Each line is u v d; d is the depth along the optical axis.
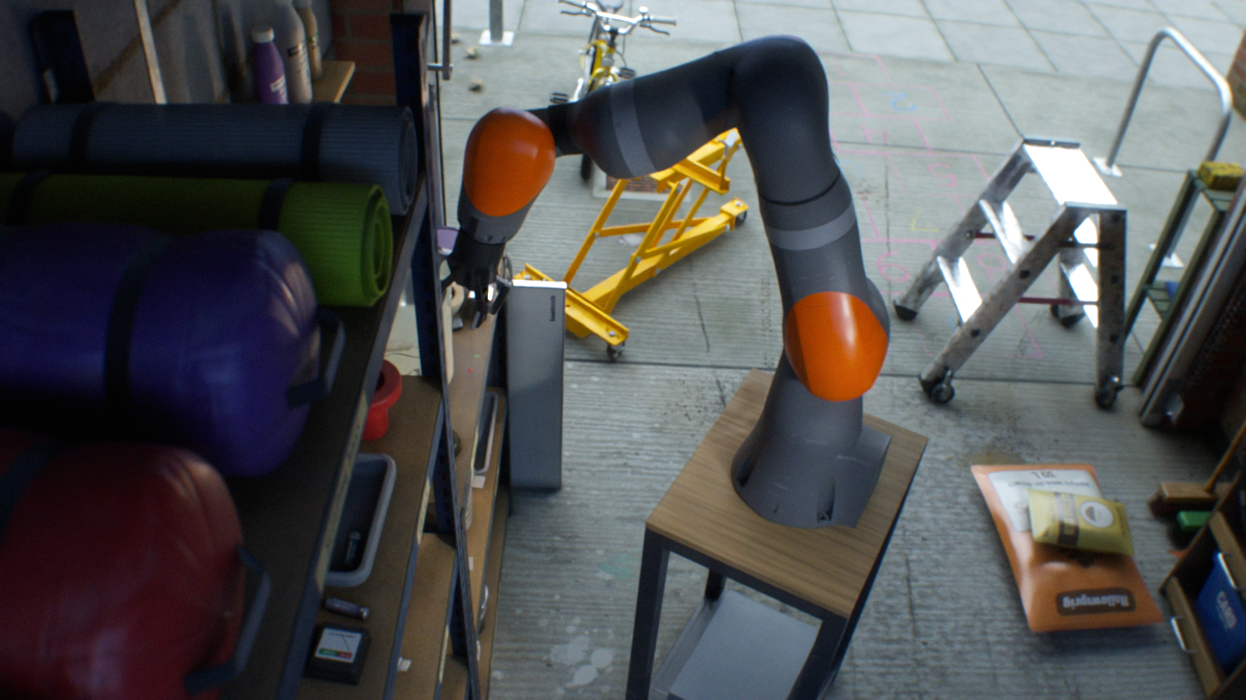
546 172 1.440
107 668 0.515
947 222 4.158
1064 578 2.650
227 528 0.628
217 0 1.611
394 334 1.738
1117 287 3.061
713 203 4.135
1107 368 3.291
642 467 3.019
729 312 3.604
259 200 0.905
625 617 2.614
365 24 2.346
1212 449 3.224
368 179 1.024
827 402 1.670
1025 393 3.380
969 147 4.671
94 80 1.215
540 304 2.402
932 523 2.920
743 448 1.818
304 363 0.784
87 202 0.893
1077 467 3.030
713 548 1.709
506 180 1.411
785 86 1.265
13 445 0.589
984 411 3.299
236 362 0.701
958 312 3.232
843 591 1.656
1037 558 2.703
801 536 1.740
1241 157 4.879
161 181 0.919
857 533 1.752
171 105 1.030
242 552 0.640
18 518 0.543
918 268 3.891
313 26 1.818
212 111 1.022
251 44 1.797
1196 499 2.917
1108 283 3.050
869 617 2.658
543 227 3.925
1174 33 4.017
